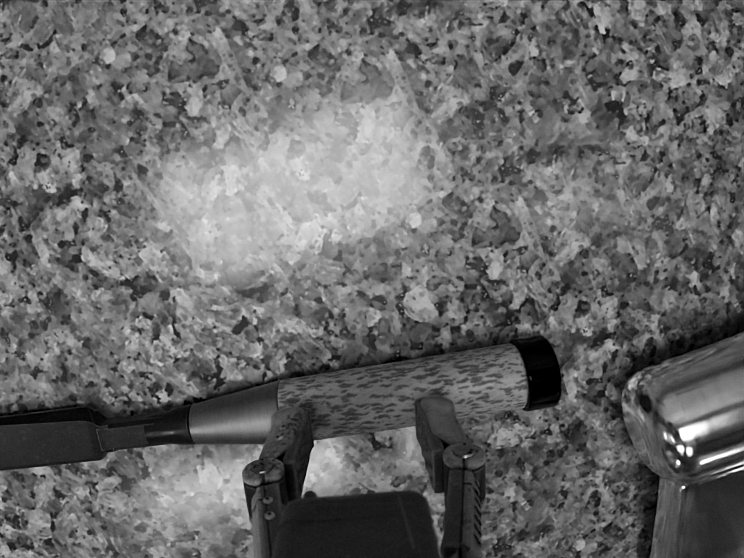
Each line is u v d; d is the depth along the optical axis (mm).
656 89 200
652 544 214
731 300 216
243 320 205
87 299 201
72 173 193
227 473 215
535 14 193
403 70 194
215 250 201
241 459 214
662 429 179
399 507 73
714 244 211
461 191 202
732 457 174
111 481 213
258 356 208
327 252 203
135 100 190
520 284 209
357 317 208
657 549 209
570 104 199
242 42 189
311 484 218
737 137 205
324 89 194
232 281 203
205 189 197
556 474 223
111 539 217
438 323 210
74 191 194
